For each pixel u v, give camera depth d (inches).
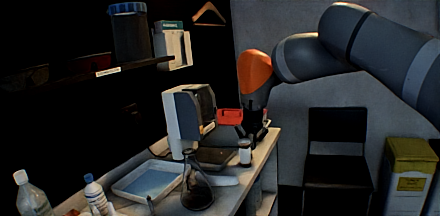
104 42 31.20
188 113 34.22
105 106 32.17
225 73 68.95
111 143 33.33
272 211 55.82
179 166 36.19
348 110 62.74
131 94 36.81
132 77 36.50
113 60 33.02
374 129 64.28
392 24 14.15
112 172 32.89
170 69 41.23
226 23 68.45
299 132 74.35
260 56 30.40
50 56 23.85
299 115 72.69
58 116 25.39
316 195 78.09
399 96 14.89
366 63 15.74
